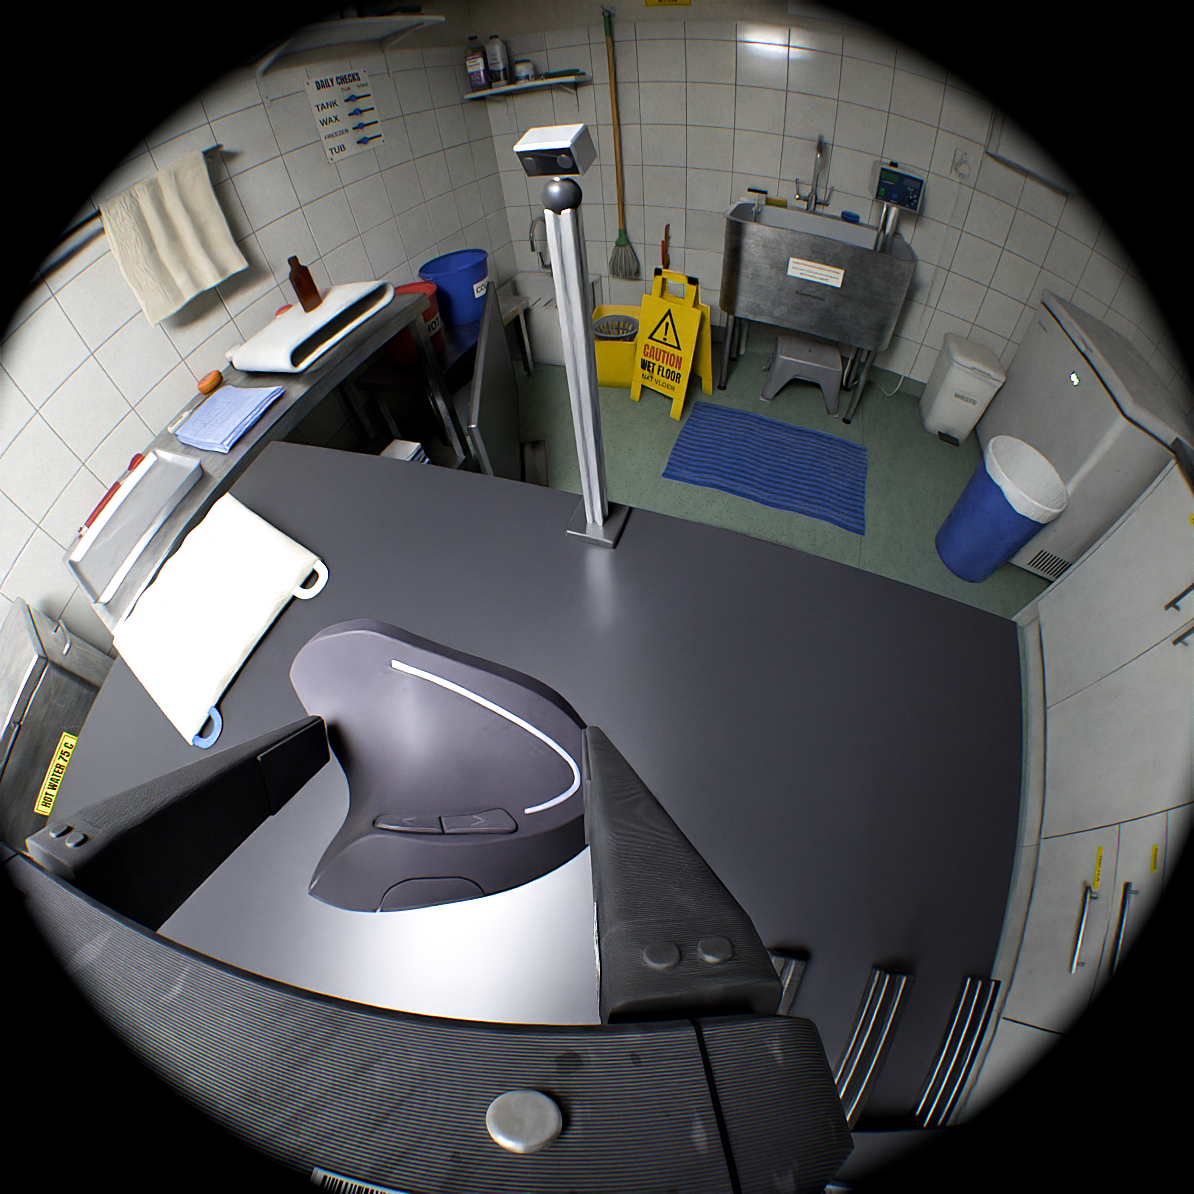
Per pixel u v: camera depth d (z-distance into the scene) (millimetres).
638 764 395
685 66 1003
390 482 611
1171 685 470
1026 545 1208
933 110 753
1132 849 438
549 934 325
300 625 501
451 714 130
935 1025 229
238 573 502
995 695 381
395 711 130
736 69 952
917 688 399
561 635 467
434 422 1592
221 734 433
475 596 499
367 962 311
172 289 684
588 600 485
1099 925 428
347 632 128
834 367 1645
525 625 476
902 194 993
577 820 121
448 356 1513
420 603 501
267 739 104
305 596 515
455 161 1401
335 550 556
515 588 500
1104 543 790
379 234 1294
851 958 283
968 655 409
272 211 880
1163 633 524
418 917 335
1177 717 431
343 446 1593
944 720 378
